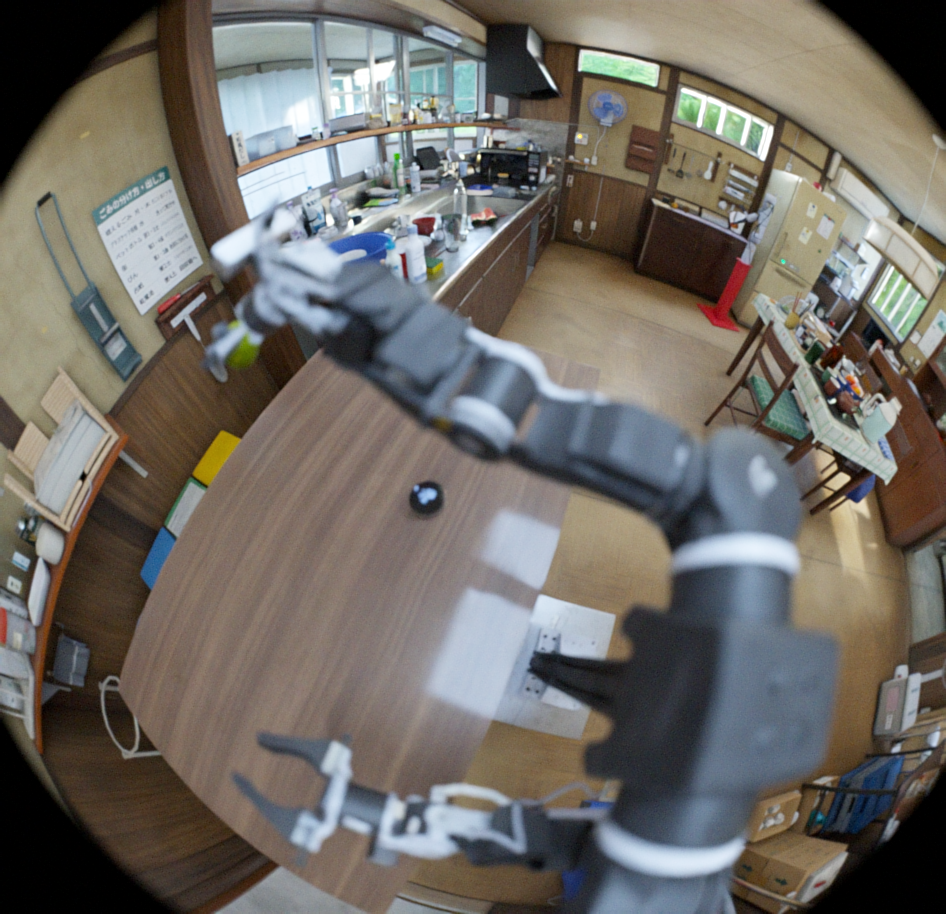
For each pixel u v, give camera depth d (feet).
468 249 3.861
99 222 0.851
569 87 5.715
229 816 0.612
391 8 1.489
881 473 2.737
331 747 0.718
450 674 1.407
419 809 0.573
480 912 1.158
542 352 2.757
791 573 0.445
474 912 1.159
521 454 0.796
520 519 1.905
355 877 0.569
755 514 0.522
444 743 1.190
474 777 2.683
